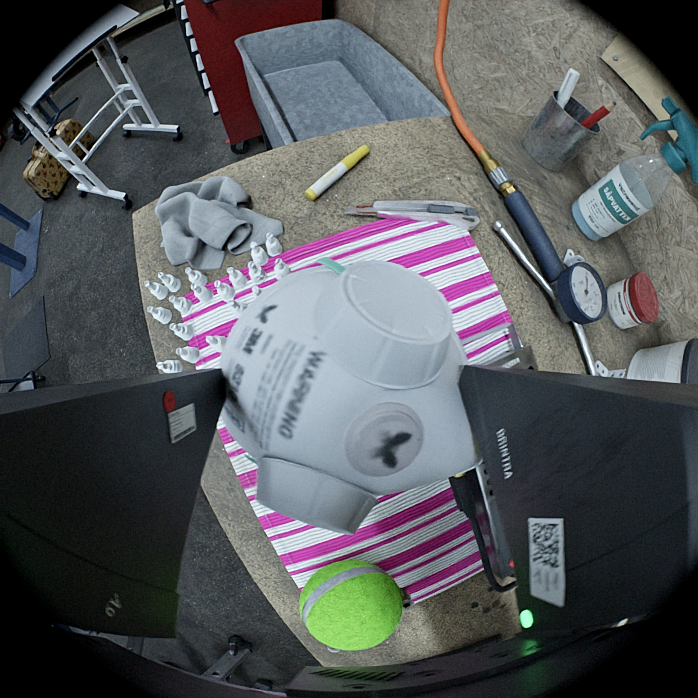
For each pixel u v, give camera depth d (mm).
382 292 86
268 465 89
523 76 311
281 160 284
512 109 385
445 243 277
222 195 246
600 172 296
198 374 81
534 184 307
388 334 75
